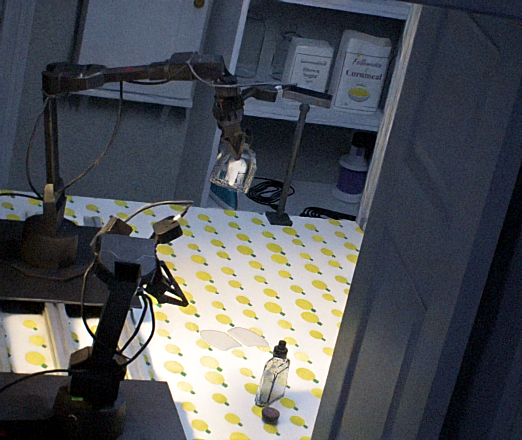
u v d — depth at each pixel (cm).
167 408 281.3
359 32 446.5
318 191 487.0
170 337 316.5
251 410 296.6
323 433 219.1
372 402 197.8
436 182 185.3
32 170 468.3
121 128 469.2
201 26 447.0
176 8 443.2
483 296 184.4
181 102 455.6
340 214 471.9
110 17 439.0
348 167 478.5
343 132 488.3
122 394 266.6
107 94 448.7
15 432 257.2
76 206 366.2
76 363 258.0
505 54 165.1
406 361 186.8
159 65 306.6
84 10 442.4
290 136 484.5
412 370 182.6
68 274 320.2
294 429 293.6
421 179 189.8
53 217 316.7
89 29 439.0
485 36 172.9
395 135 203.0
